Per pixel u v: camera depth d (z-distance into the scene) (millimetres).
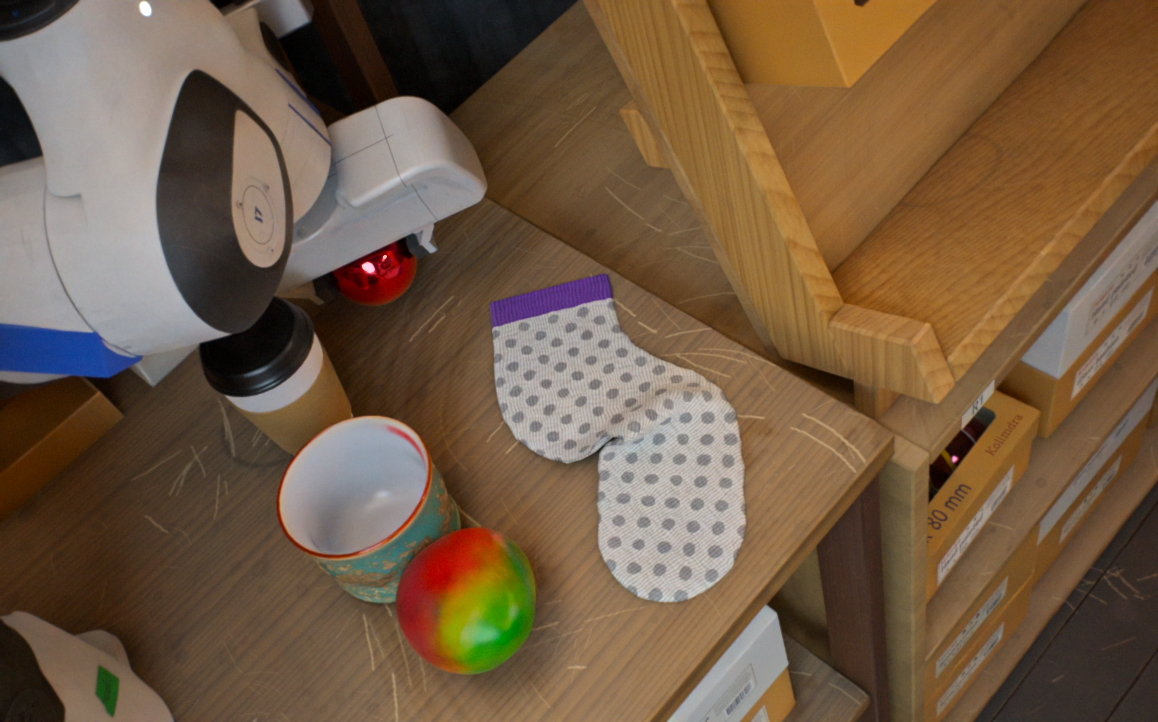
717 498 634
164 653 667
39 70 463
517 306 750
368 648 637
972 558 1032
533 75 1012
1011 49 782
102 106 466
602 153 935
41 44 460
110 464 761
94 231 467
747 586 604
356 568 607
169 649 668
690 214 874
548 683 600
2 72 474
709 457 649
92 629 689
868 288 704
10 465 740
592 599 621
